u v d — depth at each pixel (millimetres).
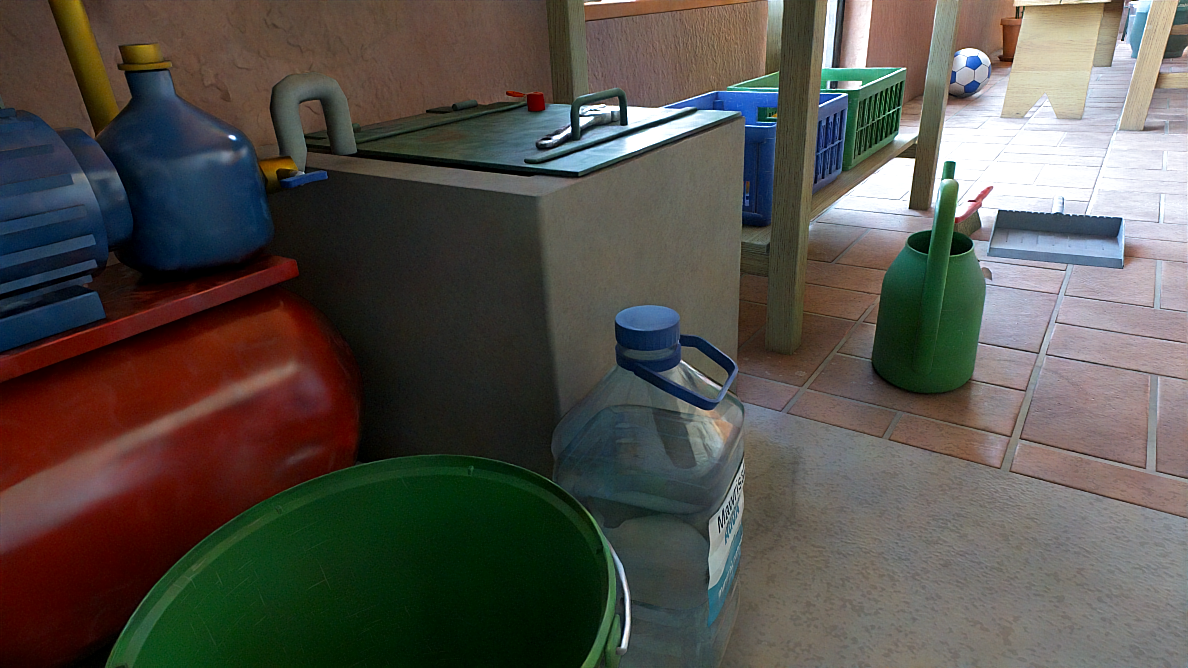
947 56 1819
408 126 974
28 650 529
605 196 718
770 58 2054
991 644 707
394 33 1071
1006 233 1766
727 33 1924
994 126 2954
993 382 1147
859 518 876
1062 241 1693
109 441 558
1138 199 1964
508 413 768
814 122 1123
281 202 851
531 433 759
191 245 634
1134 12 5189
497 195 661
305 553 545
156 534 578
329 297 870
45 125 556
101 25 775
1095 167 2286
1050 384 1133
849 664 693
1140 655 691
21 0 720
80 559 538
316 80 749
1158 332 1272
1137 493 896
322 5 971
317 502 544
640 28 1588
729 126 915
